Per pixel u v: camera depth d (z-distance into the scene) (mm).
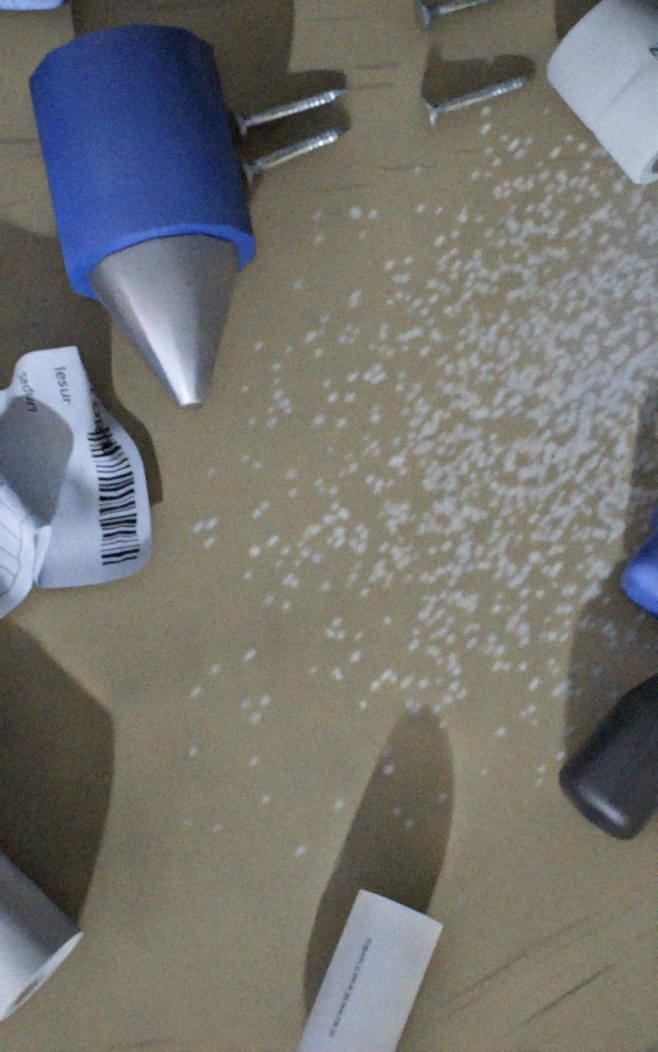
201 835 432
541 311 464
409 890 430
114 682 440
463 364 460
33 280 464
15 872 414
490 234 468
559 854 432
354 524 450
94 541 445
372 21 482
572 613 446
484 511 451
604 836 433
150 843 432
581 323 463
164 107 428
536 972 426
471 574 448
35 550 437
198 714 439
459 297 464
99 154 426
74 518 445
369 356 460
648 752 416
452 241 468
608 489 453
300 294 464
